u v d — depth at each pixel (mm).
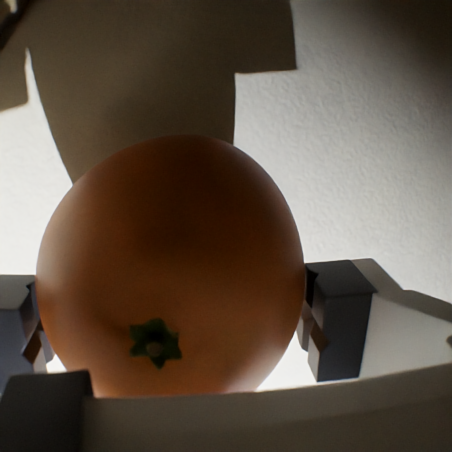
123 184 62
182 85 99
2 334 68
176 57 98
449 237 115
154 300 57
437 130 109
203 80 99
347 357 75
